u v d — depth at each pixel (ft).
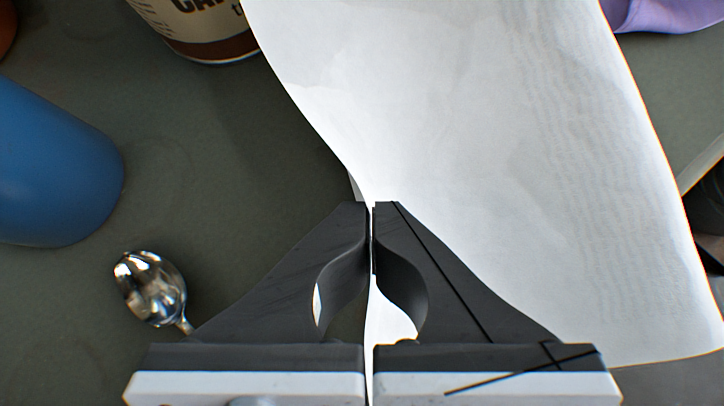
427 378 0.226
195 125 0.709
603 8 0.645
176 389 0.224
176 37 0.664
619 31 0.616
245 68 0.724
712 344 0.474
